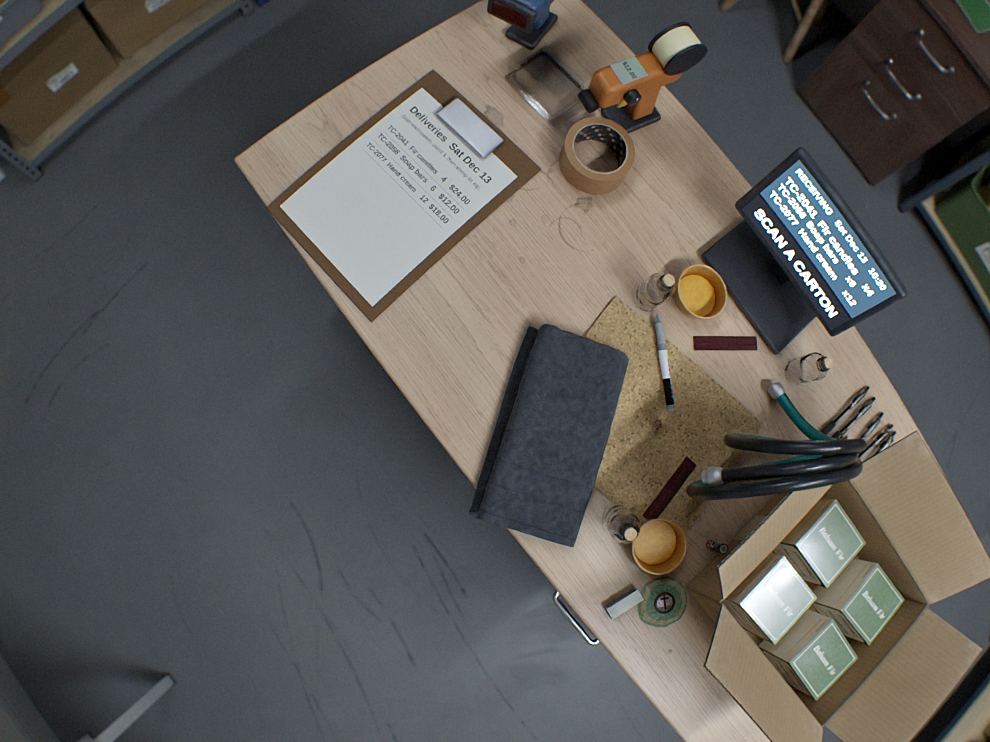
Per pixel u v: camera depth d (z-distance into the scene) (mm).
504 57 961
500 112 948
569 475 854
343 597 1699
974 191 1609
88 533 1657
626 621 867
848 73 1718
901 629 781
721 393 913
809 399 927
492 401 892
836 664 773
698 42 765
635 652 862
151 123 1828
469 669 1698
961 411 1910
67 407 1699
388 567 1719
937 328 1940
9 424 1673
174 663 1631
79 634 1612
